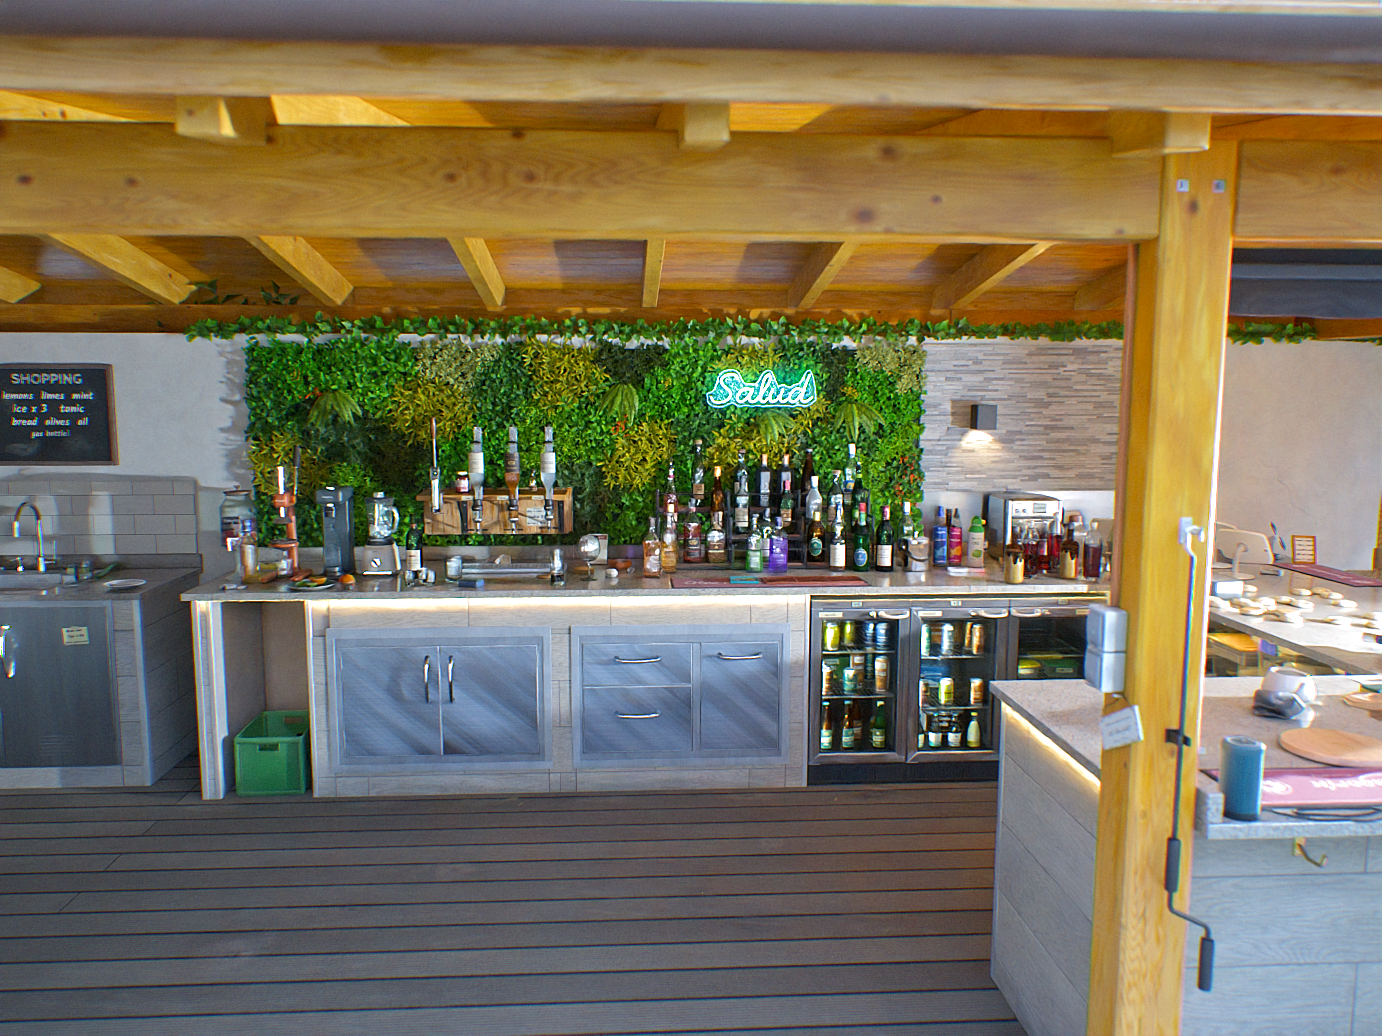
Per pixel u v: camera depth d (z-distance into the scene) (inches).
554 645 178.66
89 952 130.03
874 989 122.16
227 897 144.18
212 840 162.48
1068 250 195.14
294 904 142.23
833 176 74.72
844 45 61.01
